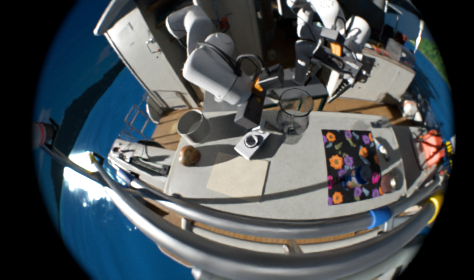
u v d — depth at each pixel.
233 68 0.217
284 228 0.140
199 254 0.051
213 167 0.478
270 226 0.147
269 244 0.877
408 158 0.311
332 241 0.714
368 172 0.229
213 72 0.208
